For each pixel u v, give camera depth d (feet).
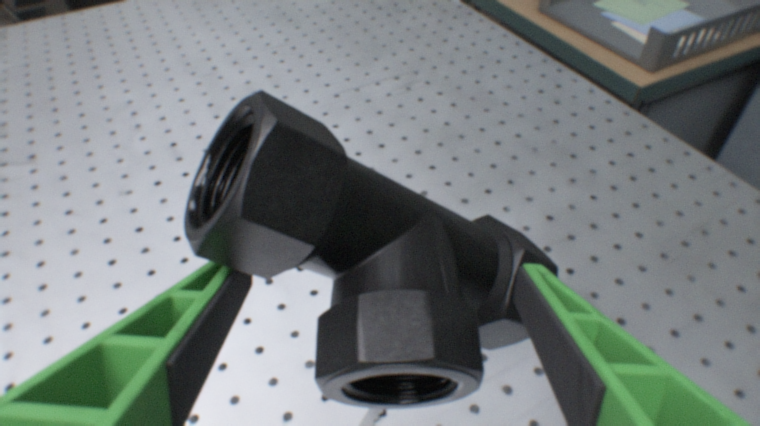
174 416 0.226
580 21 2.792
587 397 0.230
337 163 0.281
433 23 2.212
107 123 1.686
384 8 2.325
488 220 0.410
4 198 1.443
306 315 1.150
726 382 1.027
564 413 0.256
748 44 2.646
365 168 0.321
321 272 0.318
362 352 0.269
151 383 0.203
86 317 1.144
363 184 0.306
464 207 1.397
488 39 2.111
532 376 1.042
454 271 0.325
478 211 1.386
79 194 1.437
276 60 1.982
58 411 0.179
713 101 2.918
